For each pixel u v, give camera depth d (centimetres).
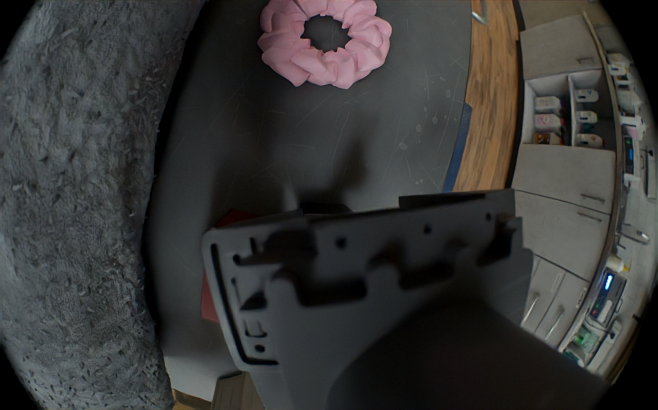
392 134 17.2
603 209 32.2
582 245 43.0
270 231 5.5
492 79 94.8
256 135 15.8
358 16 13.2
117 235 7.4
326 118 16.2
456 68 16.6
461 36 15.8
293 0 12.2
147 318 11.8
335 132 16.5
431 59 16.1
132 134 7.3
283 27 12.2
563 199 59.8
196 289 17.6
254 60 14.5
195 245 16.8
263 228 5.5
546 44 56.2
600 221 32.5
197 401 79.9
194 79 14.0
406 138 17.4
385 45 13.7
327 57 13.8
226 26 13.3
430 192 18.7
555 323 42.9
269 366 5.6
